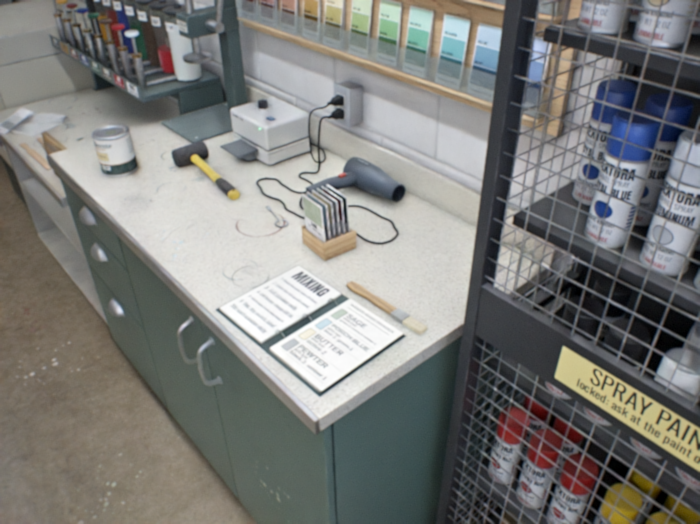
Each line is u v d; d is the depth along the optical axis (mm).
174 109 2616
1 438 2100
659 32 725
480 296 1034
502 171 902
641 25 741
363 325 1205
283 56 1901
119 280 1858
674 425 827
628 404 876
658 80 1032
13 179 3311
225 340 1222
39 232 2991
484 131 1397
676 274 848
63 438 2099
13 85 2652
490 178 906
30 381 2322
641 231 945
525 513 1193
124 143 1724
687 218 794
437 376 1254
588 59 1131
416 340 1184
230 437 1573
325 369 1108
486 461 1421
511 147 896
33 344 2491
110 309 2025
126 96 2758
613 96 902
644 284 787
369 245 1455
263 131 1736
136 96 2078
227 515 1857
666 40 727
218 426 1624
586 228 929
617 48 692
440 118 1488
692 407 802
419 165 1599
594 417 1059
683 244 818
